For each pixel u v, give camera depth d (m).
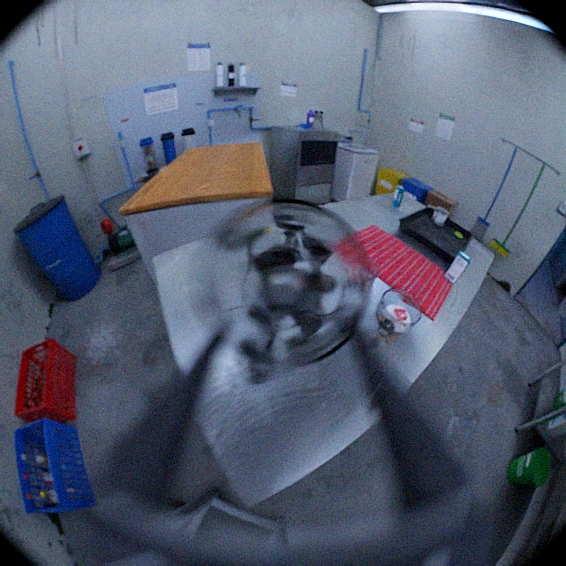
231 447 0.283
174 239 0.825
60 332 1.178
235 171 0.896
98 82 0.786
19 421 0.478
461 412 0.912
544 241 1.096
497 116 0.998
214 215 0.777
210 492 0.635
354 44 1.469
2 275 0.700
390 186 2.416
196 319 0.457
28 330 0.902
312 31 1.227
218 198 0.711
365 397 0.347
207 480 0.727
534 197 1.053
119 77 0.868
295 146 1.792
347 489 0.710
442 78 1.239
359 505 0.642
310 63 1.551
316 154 1.904
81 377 0.978
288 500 0.683
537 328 1.297
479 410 0.891
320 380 0.373
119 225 1.788
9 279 0.780
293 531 0.564
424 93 1.551
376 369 0.076
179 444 0.055
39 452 0.499
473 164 1.553
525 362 1.059
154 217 0.727
